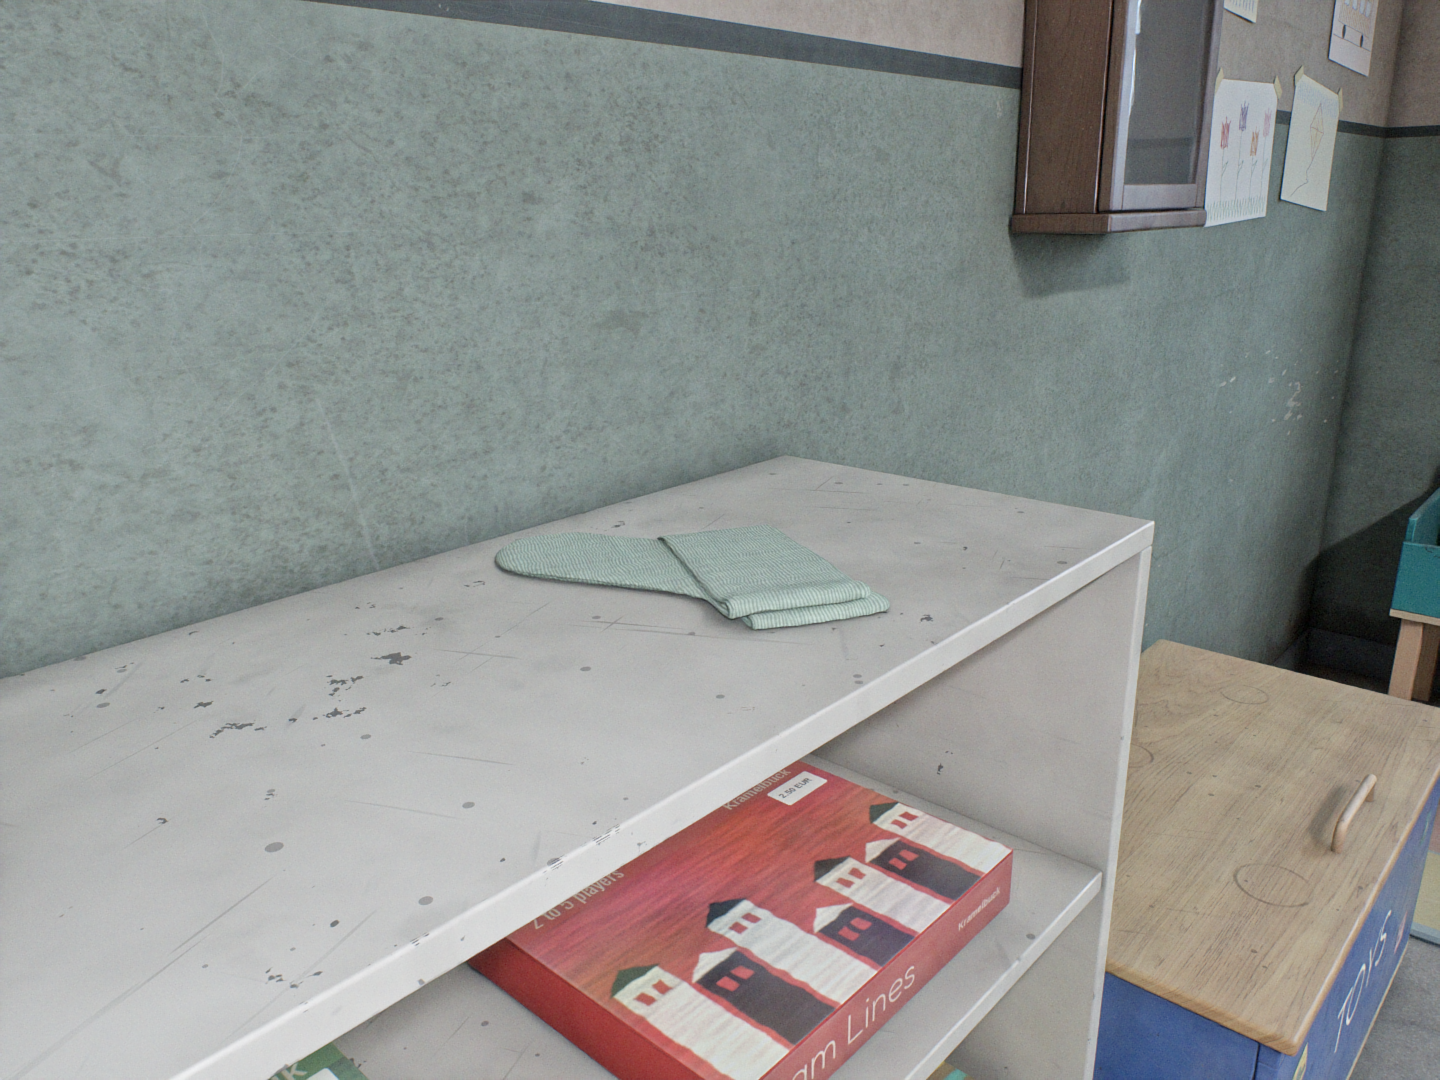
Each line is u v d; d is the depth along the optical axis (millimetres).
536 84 699
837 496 823
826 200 943
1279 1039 918
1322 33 1870
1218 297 1730
